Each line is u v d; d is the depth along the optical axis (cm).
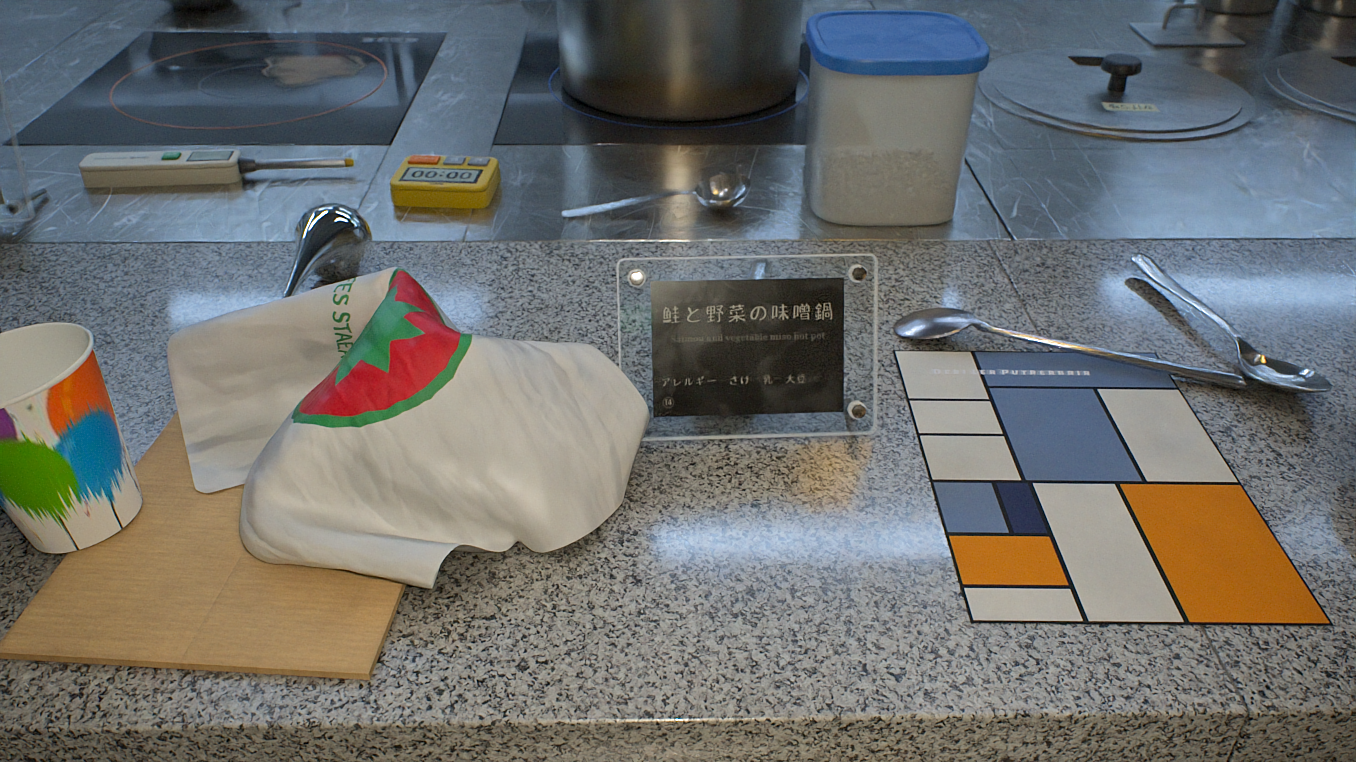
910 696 48.4
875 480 60.7
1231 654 50.6
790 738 48.0
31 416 50.1
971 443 63.5
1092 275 80.5
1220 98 110.0
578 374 58.7
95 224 85.9
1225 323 72.4
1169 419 65.6
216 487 58.7
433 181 88.5
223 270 79.9
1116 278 80.2
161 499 58.2
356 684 48.7
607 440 57.7
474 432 54.5
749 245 83.9
